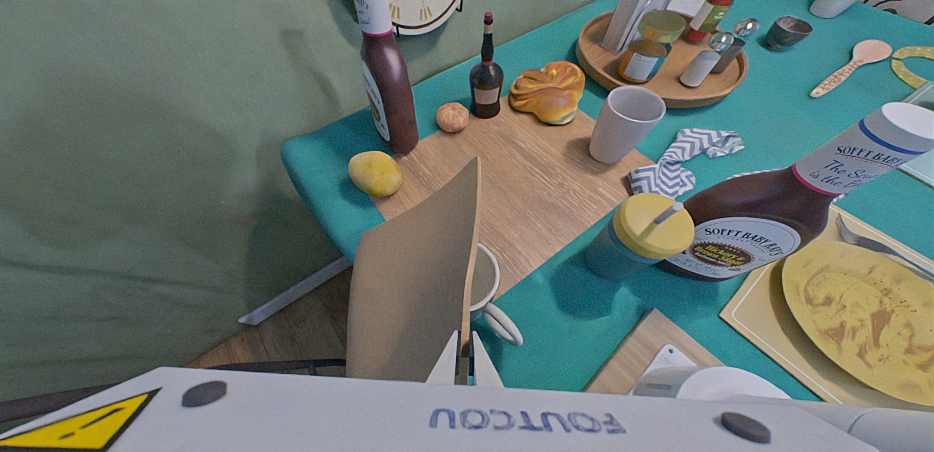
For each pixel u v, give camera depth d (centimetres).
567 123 52.3
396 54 37.1
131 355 83.3
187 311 84.0
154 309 76.2
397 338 24.6
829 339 32.6
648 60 48.4
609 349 34.1
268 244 84.0
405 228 30.9
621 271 33.9
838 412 16.0
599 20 63.2
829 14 66.3
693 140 47.2
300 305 112.1
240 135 57.5
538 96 50.3
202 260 74.0
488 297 28.7
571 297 37.1
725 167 46.8
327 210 43.1
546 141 50.2
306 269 104.5
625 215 28.8
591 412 5.0
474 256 17.7
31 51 35.7
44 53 36.4
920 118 18.7
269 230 80.3
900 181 44.8
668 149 47.6
